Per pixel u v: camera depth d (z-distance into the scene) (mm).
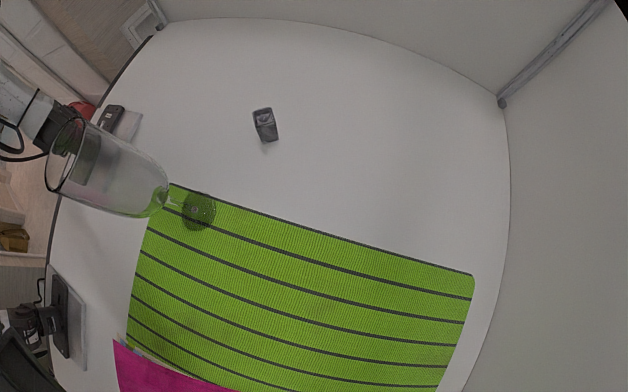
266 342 255
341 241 281
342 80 333
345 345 255
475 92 342
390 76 338
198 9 348
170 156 306
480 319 260
